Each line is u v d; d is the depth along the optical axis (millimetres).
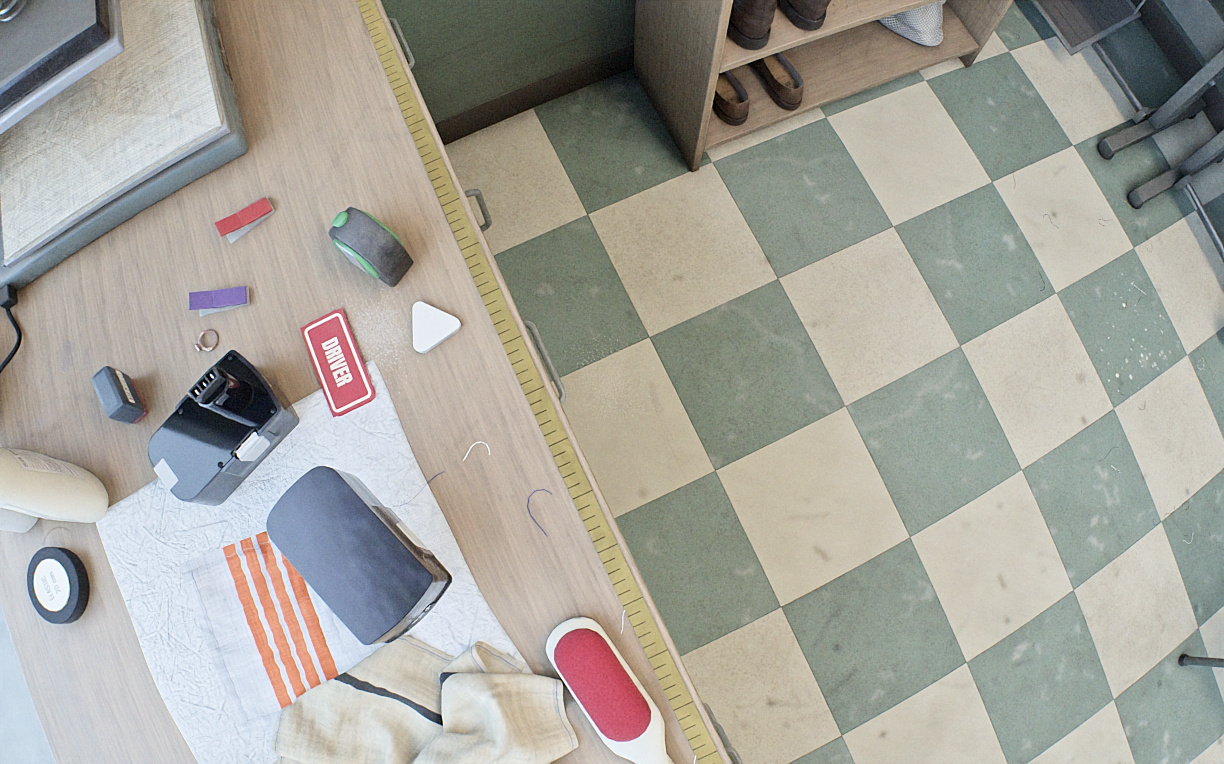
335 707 613
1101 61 1793
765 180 1708
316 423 685
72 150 679
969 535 1520
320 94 766
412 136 749
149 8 719
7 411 693
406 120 753
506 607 646
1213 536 1490
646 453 1575
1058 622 1467
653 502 1552
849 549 1521
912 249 1666
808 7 1283
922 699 1443
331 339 699
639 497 1555
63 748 609
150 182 708
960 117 1745
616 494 1557
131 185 674
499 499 668
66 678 627
